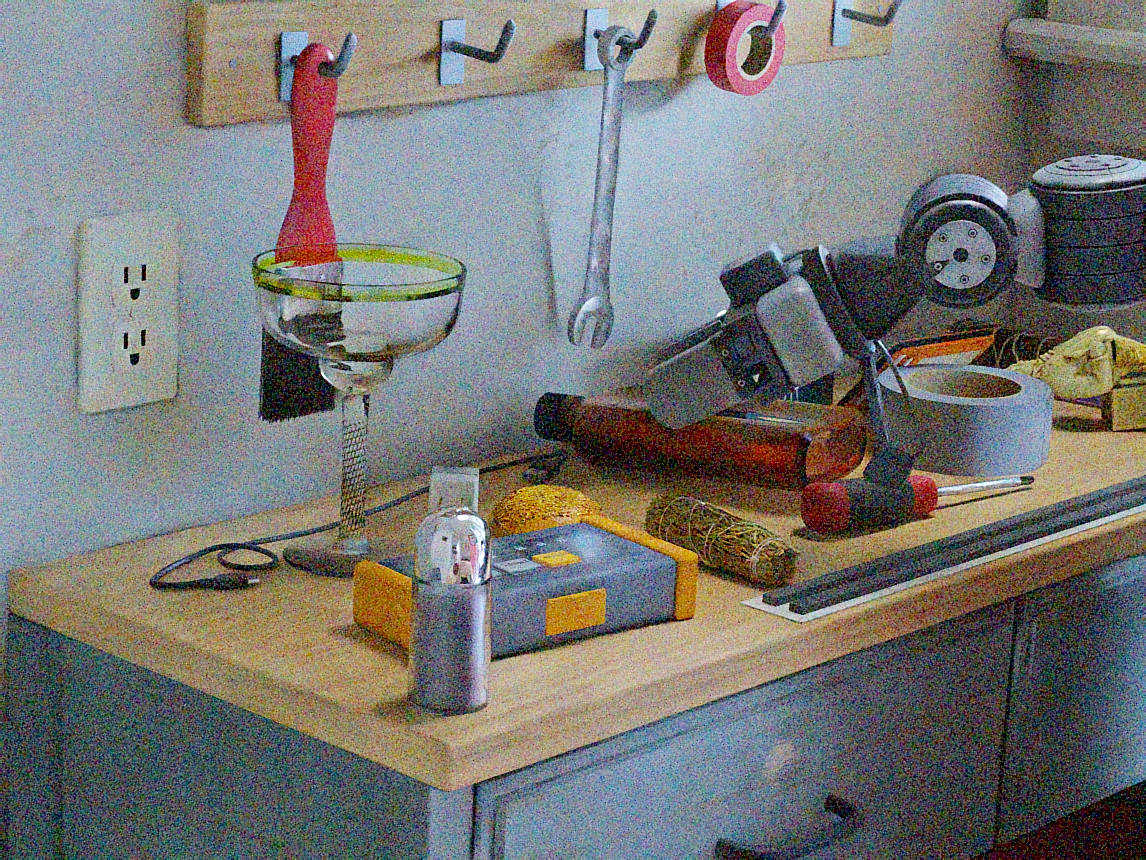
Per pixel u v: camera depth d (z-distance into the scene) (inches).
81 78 62.46
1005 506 71.33
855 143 83.43
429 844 54.71
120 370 64.65
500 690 56.84
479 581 54.92
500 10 70.51
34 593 62.17
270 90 65.57
